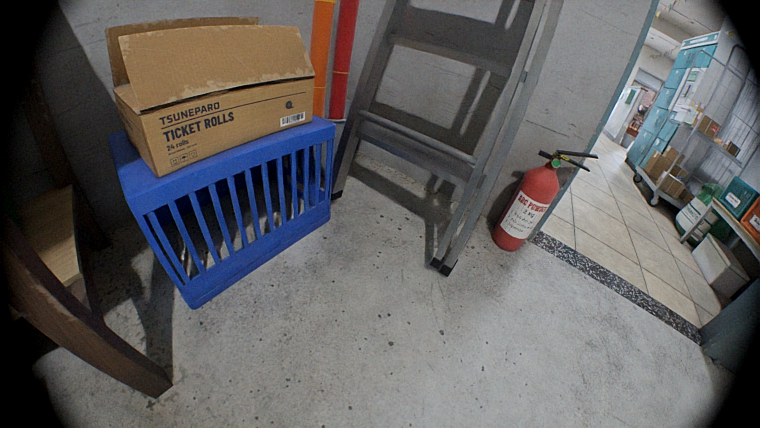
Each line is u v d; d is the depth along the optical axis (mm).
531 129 683
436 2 659
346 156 688
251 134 420
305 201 602
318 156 561
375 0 758
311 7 721
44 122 245
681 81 1580
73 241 254
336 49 718
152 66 240
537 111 650
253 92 381
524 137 706
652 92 5357
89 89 335
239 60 347
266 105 418
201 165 343
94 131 385
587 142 600
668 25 2881
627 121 3552
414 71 813
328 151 582
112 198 486
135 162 314
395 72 855
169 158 301
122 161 309
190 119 306
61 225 264
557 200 722
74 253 241
